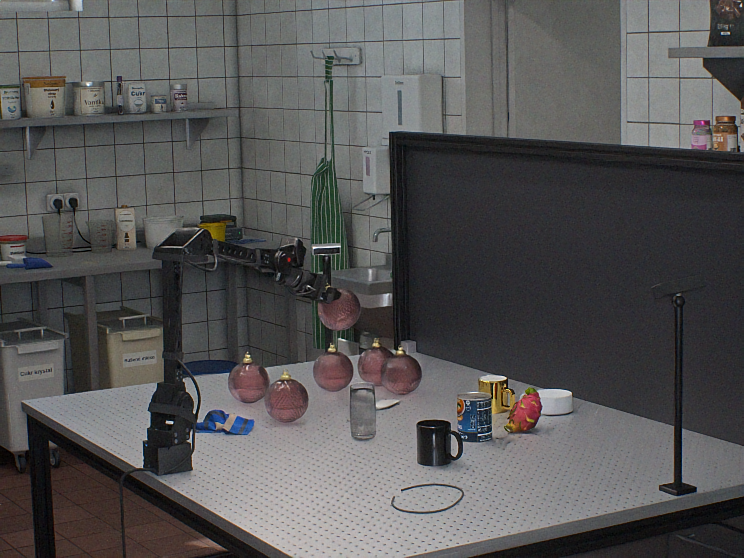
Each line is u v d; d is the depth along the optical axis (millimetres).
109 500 6288
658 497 3400
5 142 7150
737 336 3794
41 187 7265
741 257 3756
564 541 3257
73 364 7288
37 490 4520
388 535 3185
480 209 4706
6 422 6680
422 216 4995
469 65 6108
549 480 3558
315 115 7125
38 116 7023
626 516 3323
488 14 6129
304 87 7186
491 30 6141
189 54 7586
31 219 7256
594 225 4237
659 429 4000
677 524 3413
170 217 7347
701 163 3788
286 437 4019
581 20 6369
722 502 3474
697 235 3884
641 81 5242
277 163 7479
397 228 5059
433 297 4983
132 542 5736
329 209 6886
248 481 3614
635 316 4123
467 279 4803
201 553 5591
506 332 4648
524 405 4000
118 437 4061
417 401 4392
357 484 3566
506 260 4613
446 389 4537
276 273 4207
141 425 4188
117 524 5962
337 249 4926
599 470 3630
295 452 3866
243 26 7639
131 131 7471
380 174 6579
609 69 6496
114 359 6868
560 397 4177
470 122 6140
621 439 3909
